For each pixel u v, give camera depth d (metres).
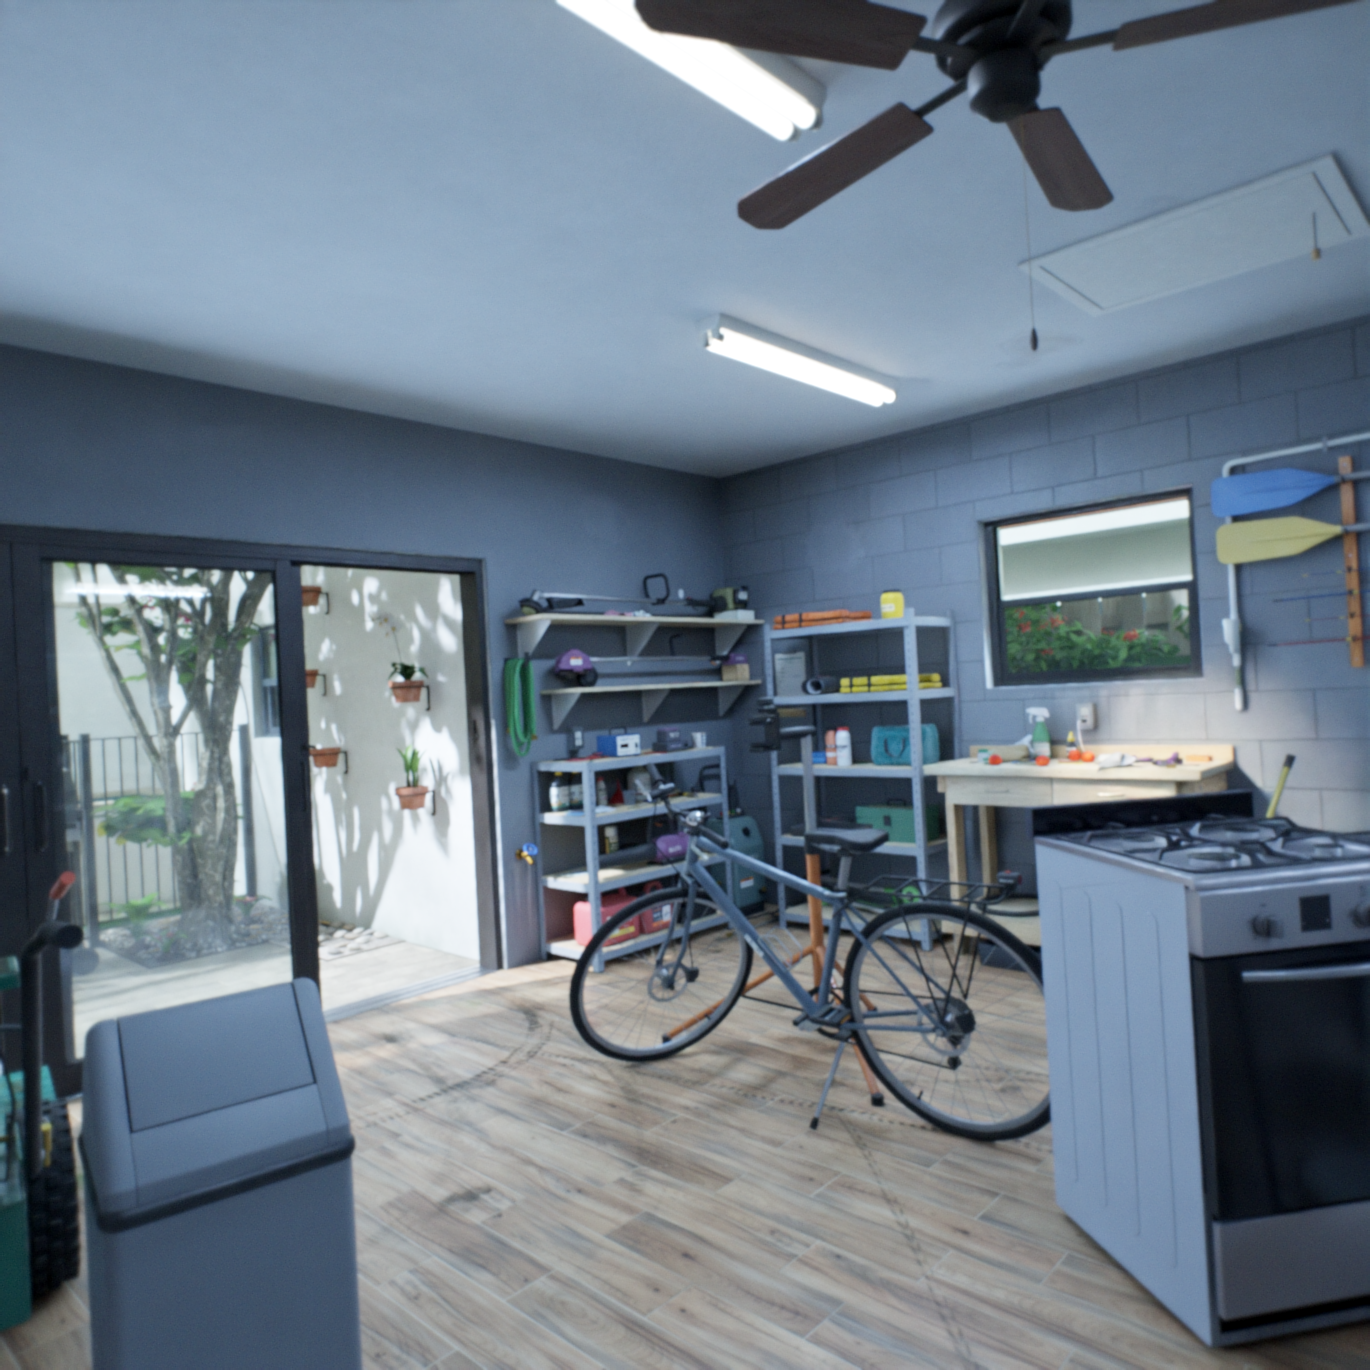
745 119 2.267
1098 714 4.530
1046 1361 1.853
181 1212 1.407
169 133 2.202
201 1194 1.420
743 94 2.052
